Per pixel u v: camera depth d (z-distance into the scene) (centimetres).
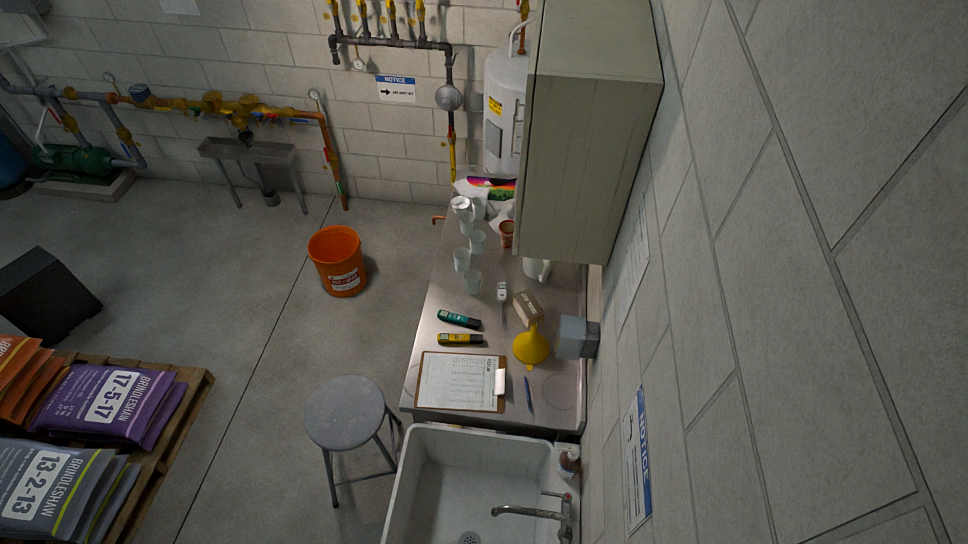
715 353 68.3
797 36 55.5
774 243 55.5
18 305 270.9
